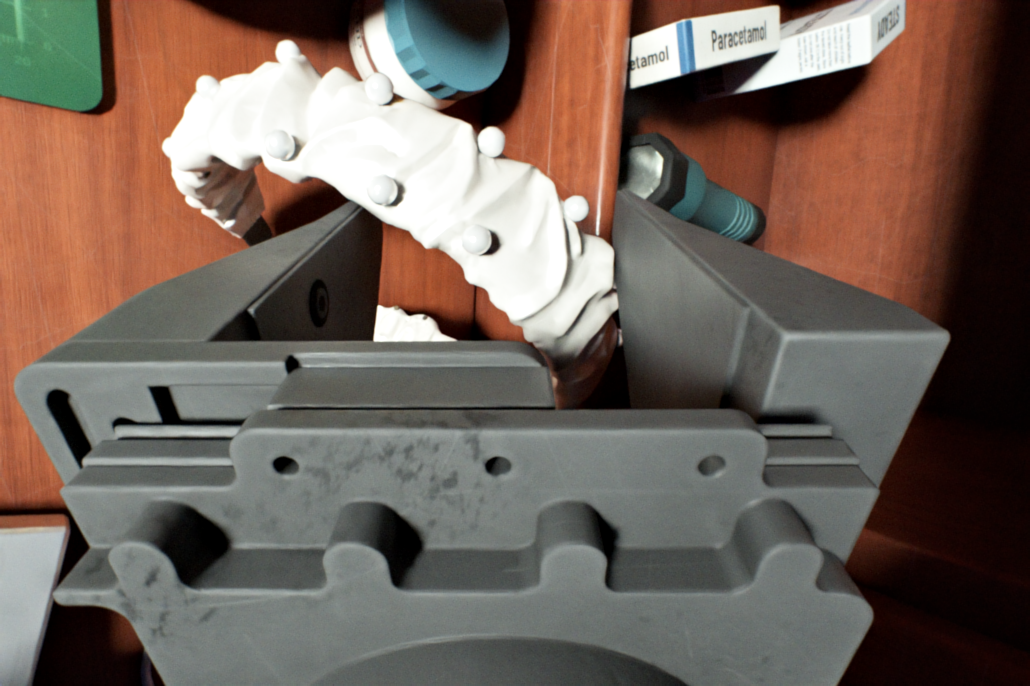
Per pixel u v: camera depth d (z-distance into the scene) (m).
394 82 0.234
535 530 0.054
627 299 0.122
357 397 0.055
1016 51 0.321
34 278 0.182
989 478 0.221
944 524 0.173
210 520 0.054
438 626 0.053
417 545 0.055
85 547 0.203
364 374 0.059
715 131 0.360
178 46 0.199
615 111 0.237
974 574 0.147
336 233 0.101
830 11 0.301
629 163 0.286
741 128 0.382
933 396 0.358
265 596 0.051
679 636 0.054
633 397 0.120
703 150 0.353
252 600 0.052
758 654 0.055
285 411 0.051
